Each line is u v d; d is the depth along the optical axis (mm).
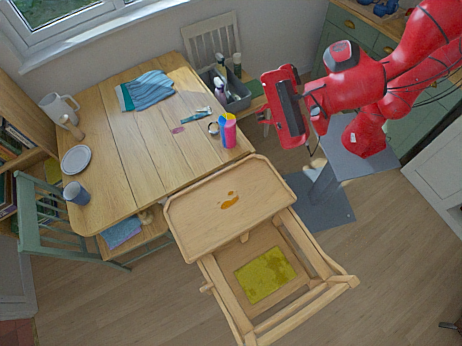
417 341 1147
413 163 1538
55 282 1412
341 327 1233
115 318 1305
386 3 1298
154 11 1117
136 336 1254
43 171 1382
